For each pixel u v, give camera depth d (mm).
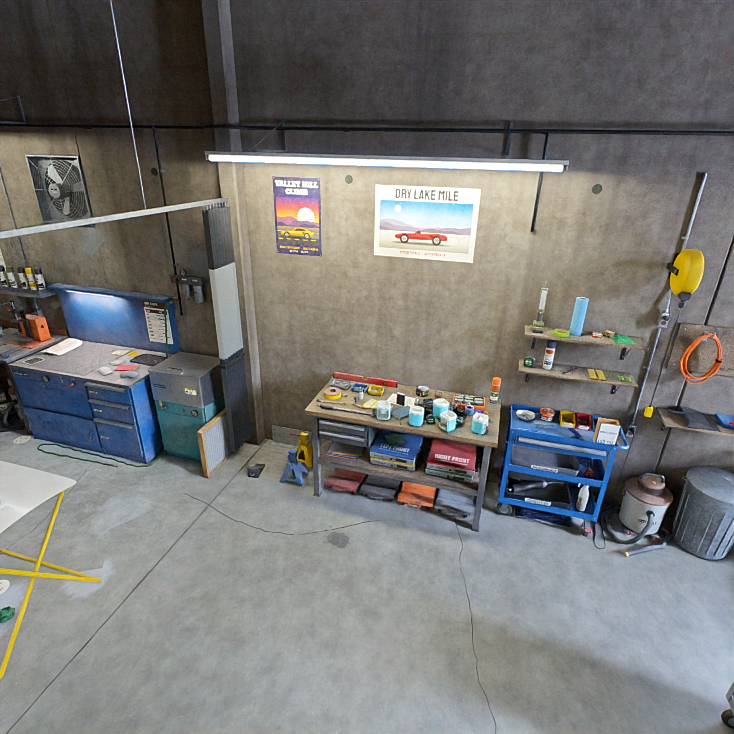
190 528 3810
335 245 3936
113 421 4429
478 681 2755
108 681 2711
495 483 4411
